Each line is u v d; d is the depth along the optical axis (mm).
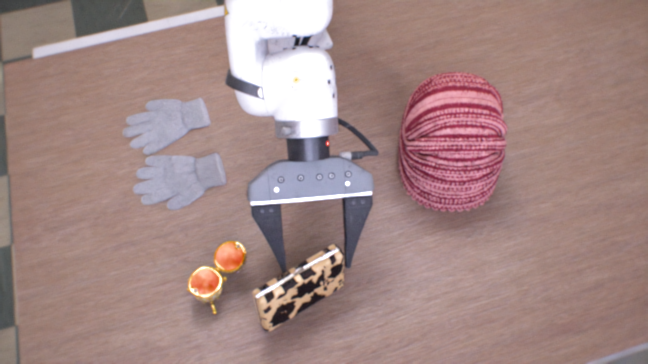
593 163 1027
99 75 1161
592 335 866
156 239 965
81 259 949
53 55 1193
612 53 1164
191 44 1201
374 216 979
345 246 847
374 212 984
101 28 2330
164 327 886
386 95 1118
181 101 1121
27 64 1181
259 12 752
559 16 1222
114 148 1065
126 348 870
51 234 974
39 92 1141
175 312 898
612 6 1235
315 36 1168
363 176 826
